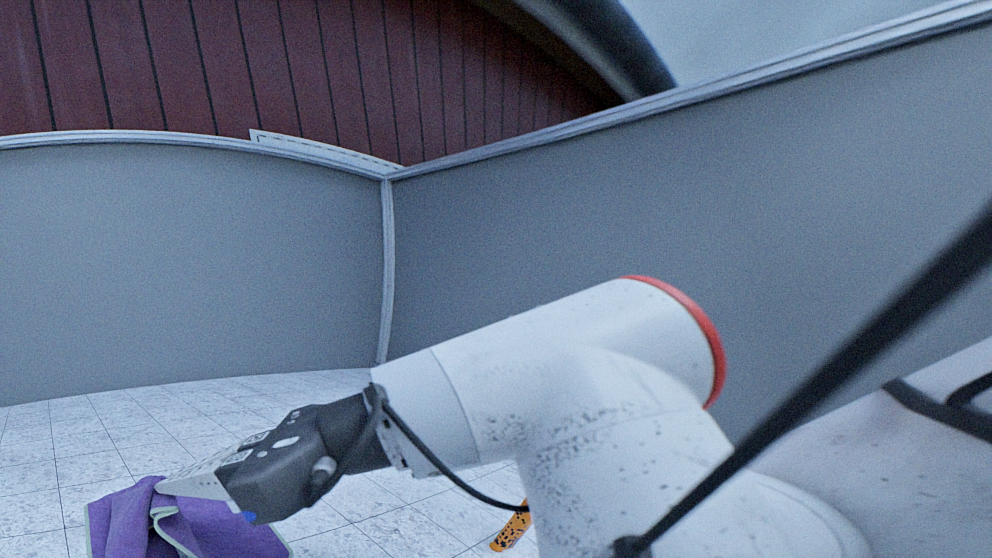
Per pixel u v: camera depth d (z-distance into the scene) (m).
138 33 0.343
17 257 0.704
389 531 0.314
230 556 0.323
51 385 0.923
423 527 0.306
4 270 0.718
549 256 0.335
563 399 0.065
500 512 0.290
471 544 0.261
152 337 0.886
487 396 0.091
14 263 0.712
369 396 0.131
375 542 0.304
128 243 0.723
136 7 0.284
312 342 0.960
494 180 0.341
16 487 0.504
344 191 0.650
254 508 0.163
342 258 0.793
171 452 0.557
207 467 0.249
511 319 0.084
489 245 0.458
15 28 0.307
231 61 0.403
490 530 0.270
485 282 0.526
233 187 0.644
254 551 0.324
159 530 0.292
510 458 0.099
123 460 0.549
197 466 0.270
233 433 0.603
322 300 0.876
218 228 0.718
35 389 0.921
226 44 0.364
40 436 0.687
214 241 0.741
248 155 0.581
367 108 0.473
